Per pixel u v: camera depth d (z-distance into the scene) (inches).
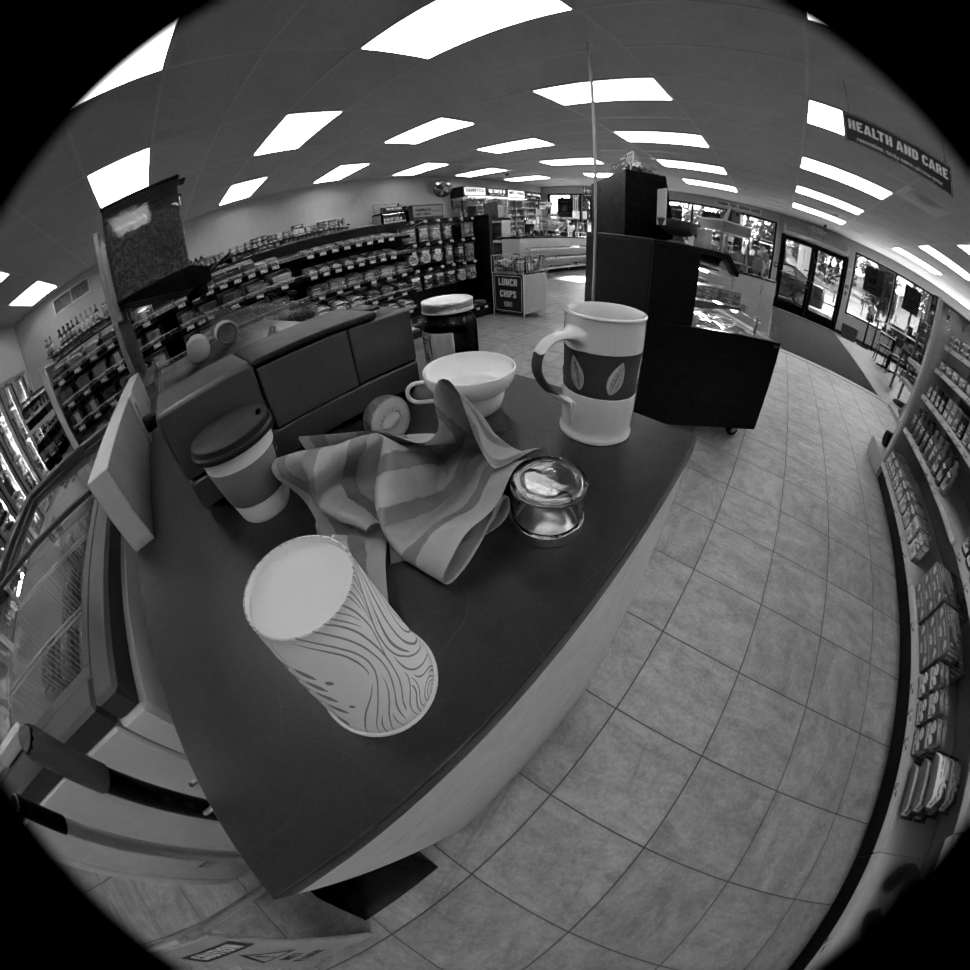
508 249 253.13
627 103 71.58
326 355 14.07
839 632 35.81
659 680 37.10
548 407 17.47
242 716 6.71
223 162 71.06
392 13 19.02
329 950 10.14
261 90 34.16
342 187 193.05
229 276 71.72
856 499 56.55
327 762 6.17
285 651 4.43
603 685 37.61
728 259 46.62
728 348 58.77
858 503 55.54
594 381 12.98
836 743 23.92
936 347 33.37
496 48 40.06
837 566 44.74
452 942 14.62
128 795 3.27
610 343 11.75
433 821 9.79
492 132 122.99
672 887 17.45
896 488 48.97
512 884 20.56
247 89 30.38
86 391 47.99
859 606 37.88
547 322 146.88
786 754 25.76
